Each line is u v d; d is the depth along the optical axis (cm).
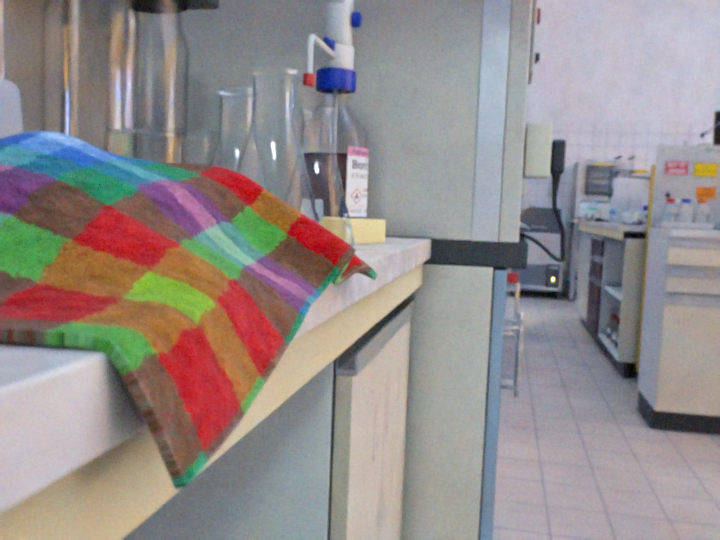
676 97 797.8
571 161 825.9
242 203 40.5
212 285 28.6
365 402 74.2
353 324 58.5
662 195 339.2
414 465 110.7
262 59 110.4
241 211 40.0
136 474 24.1
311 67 86.9
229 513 70.7
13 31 72.6
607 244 490.5
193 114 113.5
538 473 256.5
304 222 41.1
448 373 108.4
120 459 23.0
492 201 105.0
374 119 107.6
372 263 60.0
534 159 105.2
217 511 70.9
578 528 212.6
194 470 21.2
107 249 27.7
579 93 818.8
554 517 219.7
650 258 336.9
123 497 23.3
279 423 68.8
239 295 29.9
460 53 104.2
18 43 73.4
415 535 111.6
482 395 107.6
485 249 105.7
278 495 69.4
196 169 41.4
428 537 111.2
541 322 615.0
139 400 20.2
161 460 25.9
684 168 335.9
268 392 37.6
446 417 109.0
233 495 70.4
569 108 822.4
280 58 109.8
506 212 104.7
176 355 22.4
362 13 106.7
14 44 72.9
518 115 103.2
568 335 553.7
